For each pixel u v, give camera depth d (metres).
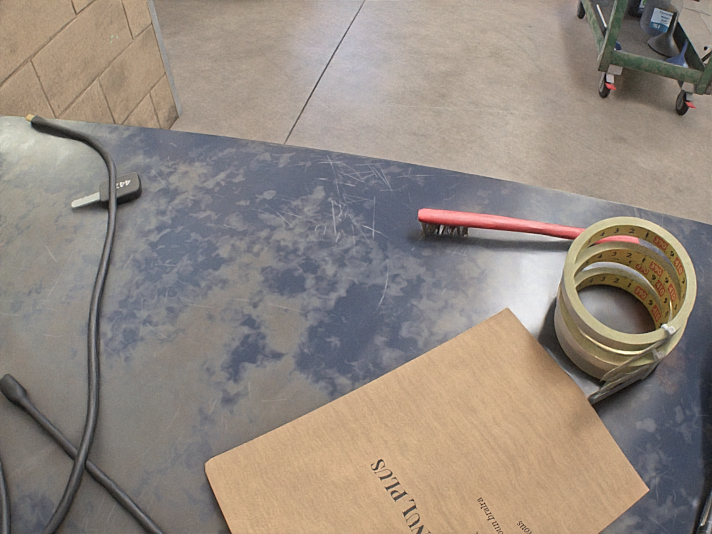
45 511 0.254
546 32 2.243
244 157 0.433
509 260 0.363
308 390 0.307
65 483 0.266
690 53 1.836
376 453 0.277
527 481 0.262
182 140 0.450
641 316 0.331
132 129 0.464
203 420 0.295
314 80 1.984
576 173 1.650
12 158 0.450
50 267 0.366
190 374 0.313
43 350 0.322
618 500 0.253
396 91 1.928
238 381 0.310
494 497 0.258
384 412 0.293
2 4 0.939
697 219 1.524
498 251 0.368
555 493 0.258
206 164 0.429
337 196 0.403
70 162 0.440
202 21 2.353
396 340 0.326
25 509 0.254
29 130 0.477
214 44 2.199
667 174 1.654
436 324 0.333
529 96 1.913
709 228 0.379
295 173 0.419
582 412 0.282
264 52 2.132
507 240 0.374
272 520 0.250
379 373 0.313
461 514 0.253
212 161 0.431
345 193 0.405
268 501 0.259
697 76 1.706
